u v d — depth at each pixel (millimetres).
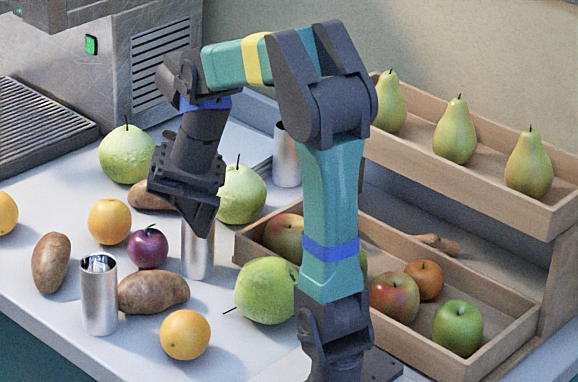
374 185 1909
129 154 1825
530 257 1745
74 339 1540
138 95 1953
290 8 1919
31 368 1683
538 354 1567
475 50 1700
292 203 1740
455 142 1593
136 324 1574
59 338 1553
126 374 1487
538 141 1524
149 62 1945
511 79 1677
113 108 1936
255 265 1556
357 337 1424
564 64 1608
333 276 1345
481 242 1788
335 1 1847
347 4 1833
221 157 1616
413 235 1794
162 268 1685
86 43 1912
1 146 1891
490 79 1701
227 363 1516
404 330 1500
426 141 1680
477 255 1757
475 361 1460
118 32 1867
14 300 1604
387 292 1539
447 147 1598
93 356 1514
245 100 2043
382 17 1795
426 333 1563
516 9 1628
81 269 1502
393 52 1806
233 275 1680
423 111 1730
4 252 1697
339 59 1285
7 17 2046
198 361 1516
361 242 1738
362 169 1862
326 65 1309
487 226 1779
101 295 1512
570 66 1603
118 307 1568
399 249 1698
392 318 1546
